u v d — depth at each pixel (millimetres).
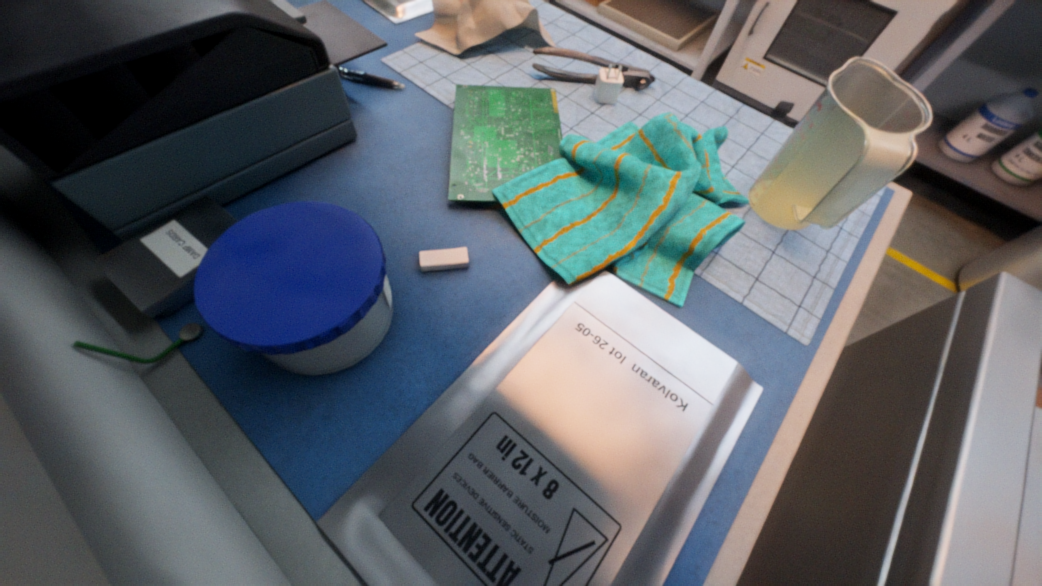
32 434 169
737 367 335
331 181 419
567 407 305
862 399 448
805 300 391
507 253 391
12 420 165
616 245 367
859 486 362
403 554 250
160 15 287
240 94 336
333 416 300
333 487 276
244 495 271
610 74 506
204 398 300
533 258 390
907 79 1861
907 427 362
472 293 364
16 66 246
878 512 325
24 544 129
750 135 519
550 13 637
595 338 337
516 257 389
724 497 294
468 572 248
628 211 381
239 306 255
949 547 264
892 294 1561
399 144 456
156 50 279
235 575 208
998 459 297
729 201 453
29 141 261
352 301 263
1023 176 1616
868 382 460
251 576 219
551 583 248
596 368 324
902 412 380
